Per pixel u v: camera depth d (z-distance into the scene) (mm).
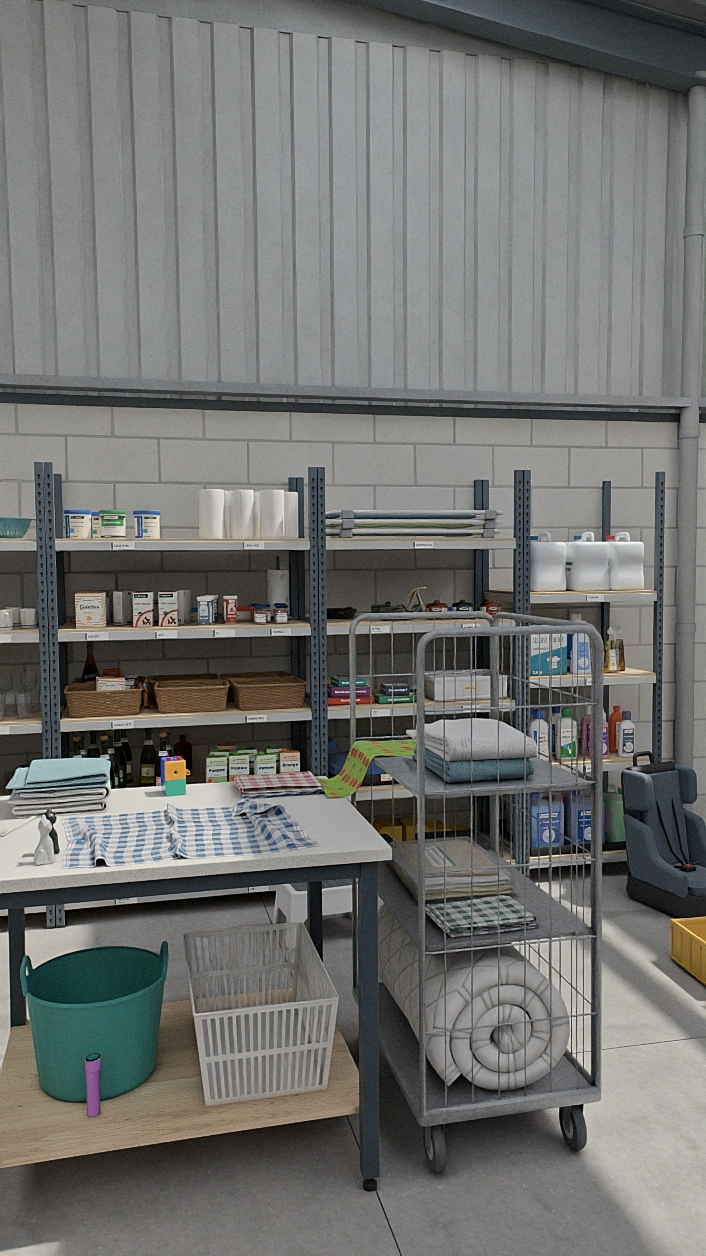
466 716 5415
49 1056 2601
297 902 4097
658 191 5535
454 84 5225
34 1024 2623
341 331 5166
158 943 4174
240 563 5071
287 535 4658
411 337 5257
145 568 4959
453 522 4748
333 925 4356
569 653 5058
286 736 5185
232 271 5017
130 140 4885
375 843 2499
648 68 5264
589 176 5434
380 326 5214
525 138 5335
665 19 5261
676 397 5456
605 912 4499
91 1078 2525
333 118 5088
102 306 4880
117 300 4895
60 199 4806
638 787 4602
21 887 2258
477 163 5287
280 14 5005
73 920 4454
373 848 2456
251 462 5051
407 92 5170
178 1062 2799
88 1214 2471
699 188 5403
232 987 3092
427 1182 2577
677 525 5644
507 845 5522
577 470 5476
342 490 5172
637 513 5579
